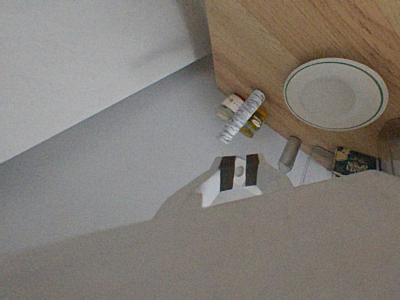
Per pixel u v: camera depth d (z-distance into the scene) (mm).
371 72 140
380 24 119
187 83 420
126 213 264
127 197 272
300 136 445
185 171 338
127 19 201
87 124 278
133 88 287
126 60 238
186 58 364
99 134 282
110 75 232
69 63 179
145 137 320
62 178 240
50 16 143
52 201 227
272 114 407
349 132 283
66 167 246
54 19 147
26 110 174
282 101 314
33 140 201
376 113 183
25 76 156
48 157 240
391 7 107
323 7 129
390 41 125
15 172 218
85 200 244
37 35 144
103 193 258
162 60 302
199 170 355
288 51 190
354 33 134
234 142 434
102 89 236
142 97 345
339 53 157
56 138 251
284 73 232
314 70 178
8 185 211
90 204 246
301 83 215
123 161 287
